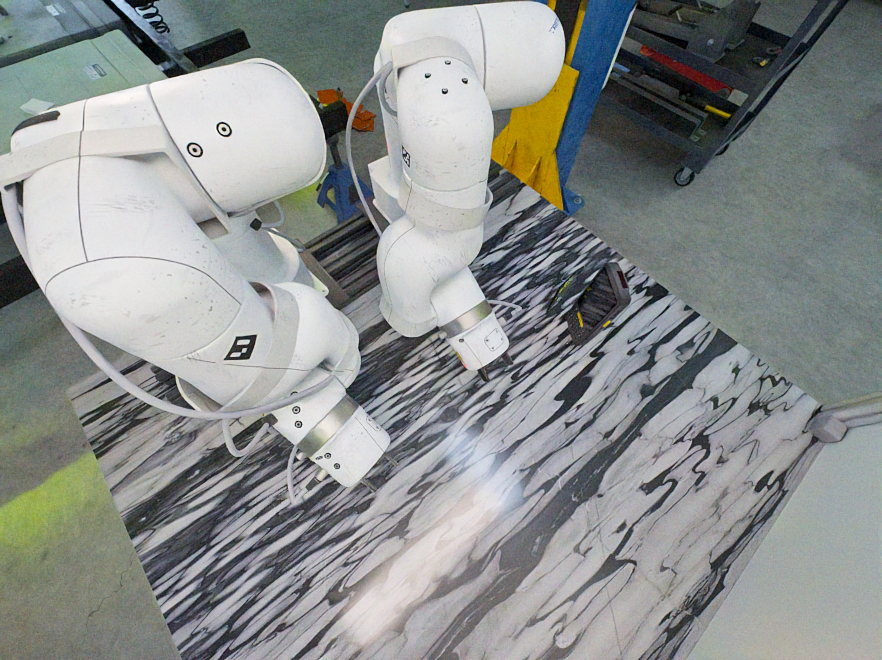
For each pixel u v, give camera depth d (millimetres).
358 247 677
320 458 379
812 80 2518
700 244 1847
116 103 200
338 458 382
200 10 2824
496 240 722
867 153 2181
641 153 2151
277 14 2814
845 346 1599
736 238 1868
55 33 1585
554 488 520
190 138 207
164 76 1461
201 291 193
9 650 1098
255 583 464
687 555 485
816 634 346
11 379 1477
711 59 1632
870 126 2298
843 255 1828
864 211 1967
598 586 468
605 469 532
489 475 526
